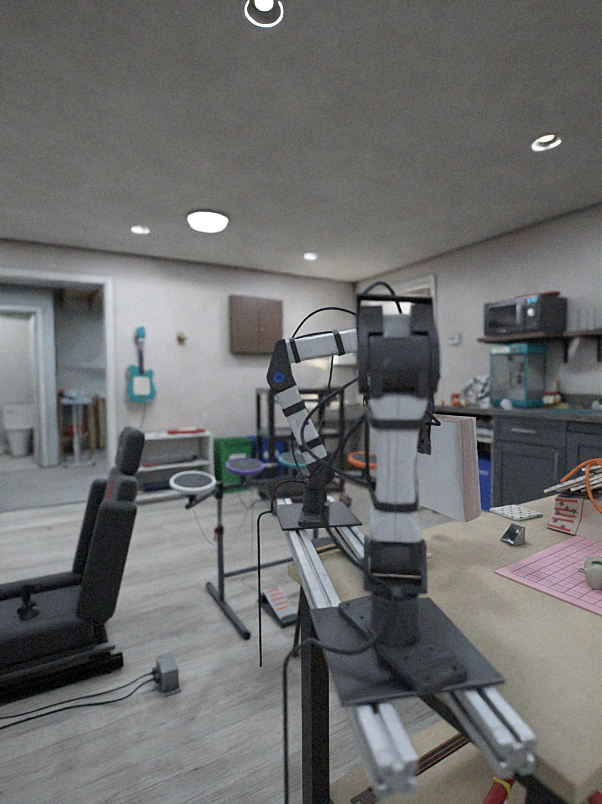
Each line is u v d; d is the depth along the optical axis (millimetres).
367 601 653
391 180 2615
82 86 1732
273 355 1058
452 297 4096
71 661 1636
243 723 1403
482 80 1723
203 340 4467
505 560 924
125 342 4088
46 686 1540
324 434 3650
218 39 1502
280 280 4888
